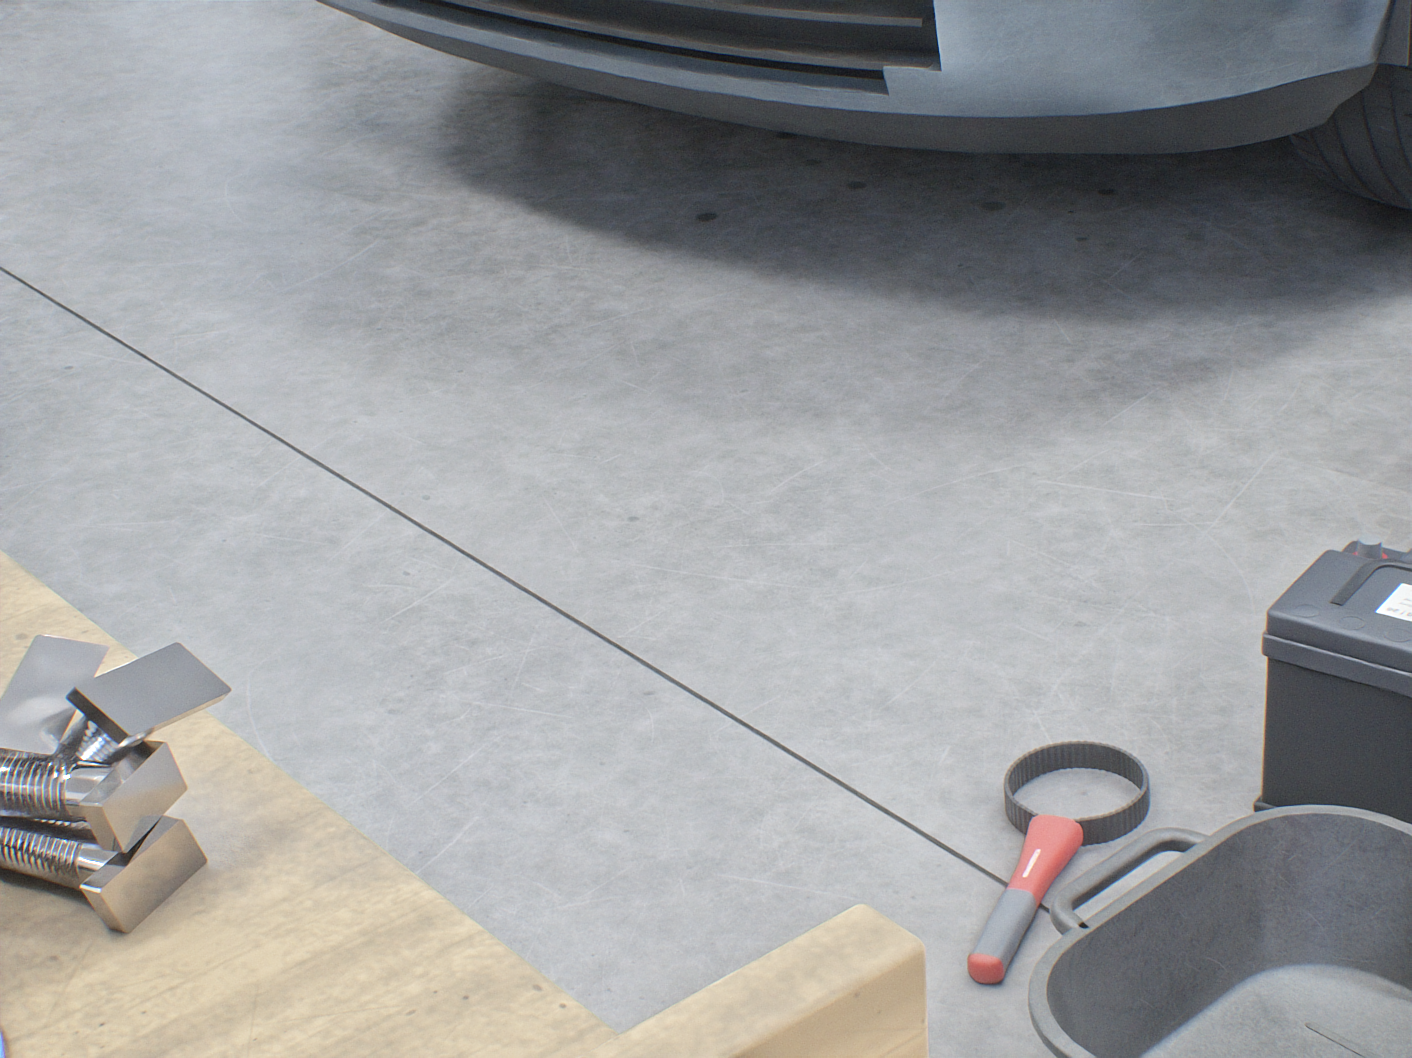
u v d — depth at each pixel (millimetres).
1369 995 1911
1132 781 2161
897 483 2664
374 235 3344
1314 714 2047
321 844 650
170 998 600
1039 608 2430
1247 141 2833
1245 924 1920
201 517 2691
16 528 2694
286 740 2309
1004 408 2800
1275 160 3383
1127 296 3036
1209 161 3394
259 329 3104
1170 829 1906
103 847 620
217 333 3101
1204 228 3200
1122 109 2700
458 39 3058
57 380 3011
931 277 3119
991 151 2855
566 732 2293
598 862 2120
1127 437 2723
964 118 2727
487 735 2296
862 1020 467
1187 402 2786
